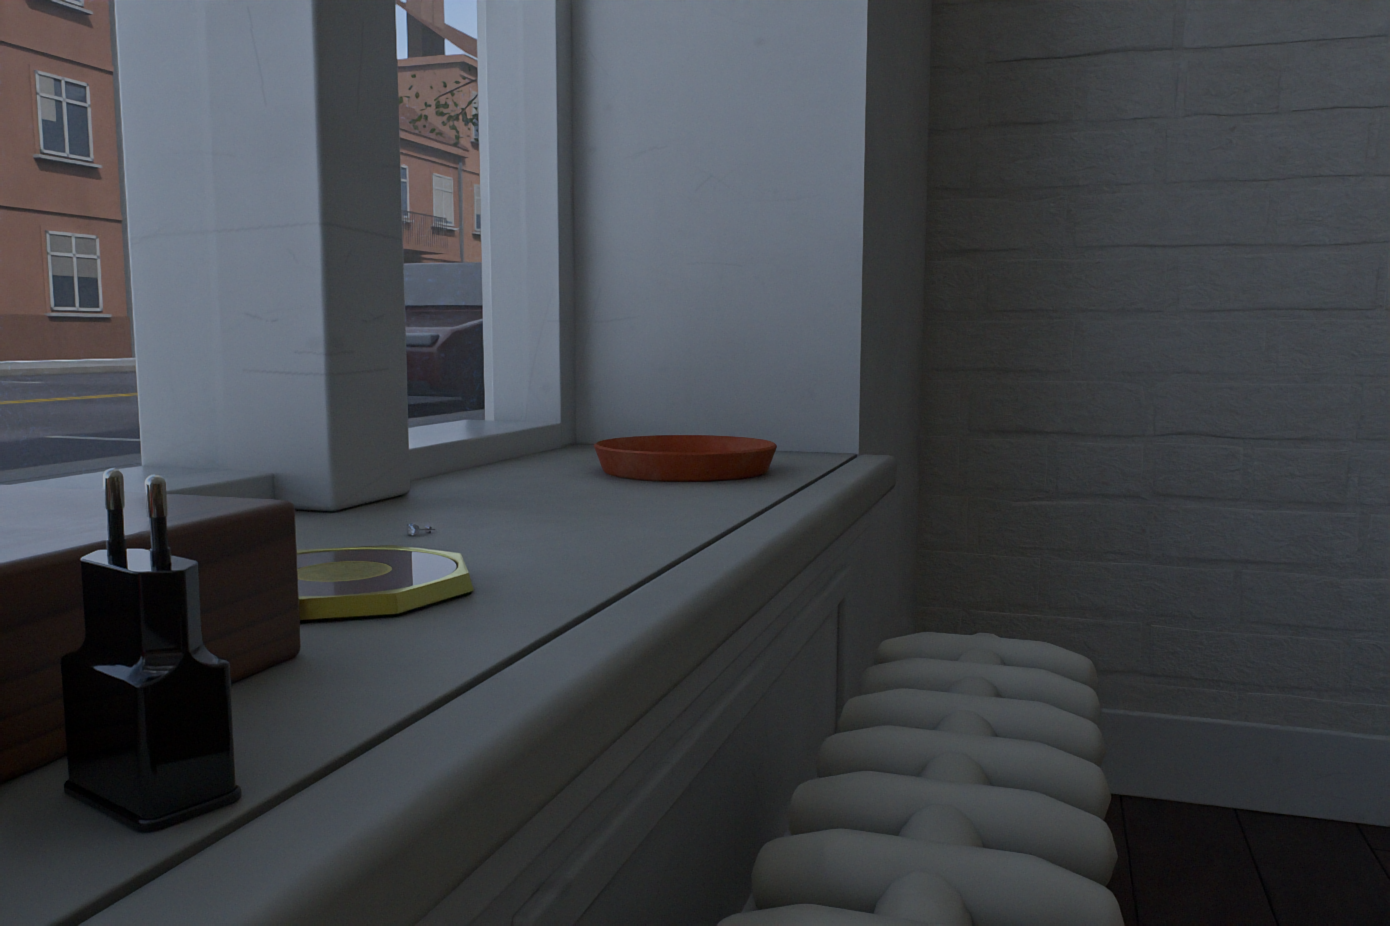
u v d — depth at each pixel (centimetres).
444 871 25.0
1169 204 126.8
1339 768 127.2
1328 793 127.9
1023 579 136.6
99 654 23.6
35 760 25.6
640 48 97.3
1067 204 130.3
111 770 23.2
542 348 100.0
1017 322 133.3
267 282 62.2
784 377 96.7
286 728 28.6
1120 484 131.9
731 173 96.1
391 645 36.2
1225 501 128.8
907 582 132.1
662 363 100.0
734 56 94.9
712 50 95.4
